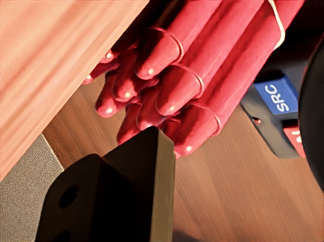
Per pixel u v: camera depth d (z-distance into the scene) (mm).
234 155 391
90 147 451
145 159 160
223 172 405
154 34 216
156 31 217
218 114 229
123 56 230
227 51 234
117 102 234
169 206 152
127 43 220
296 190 386
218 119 228
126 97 222
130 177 159
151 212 146
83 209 149
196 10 223
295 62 302
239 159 391
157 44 214
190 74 223
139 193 153
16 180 349
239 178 402
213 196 424
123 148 169
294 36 318
